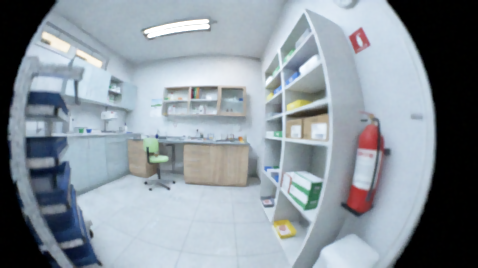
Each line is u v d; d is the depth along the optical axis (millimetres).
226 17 1446
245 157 2097
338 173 429
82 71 231
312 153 920
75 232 178
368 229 234
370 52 256
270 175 1246
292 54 707
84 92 1184
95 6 476
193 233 973
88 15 541
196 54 2582
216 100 2479
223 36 1947
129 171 2291
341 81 414
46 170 257
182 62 2663
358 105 414
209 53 2556
